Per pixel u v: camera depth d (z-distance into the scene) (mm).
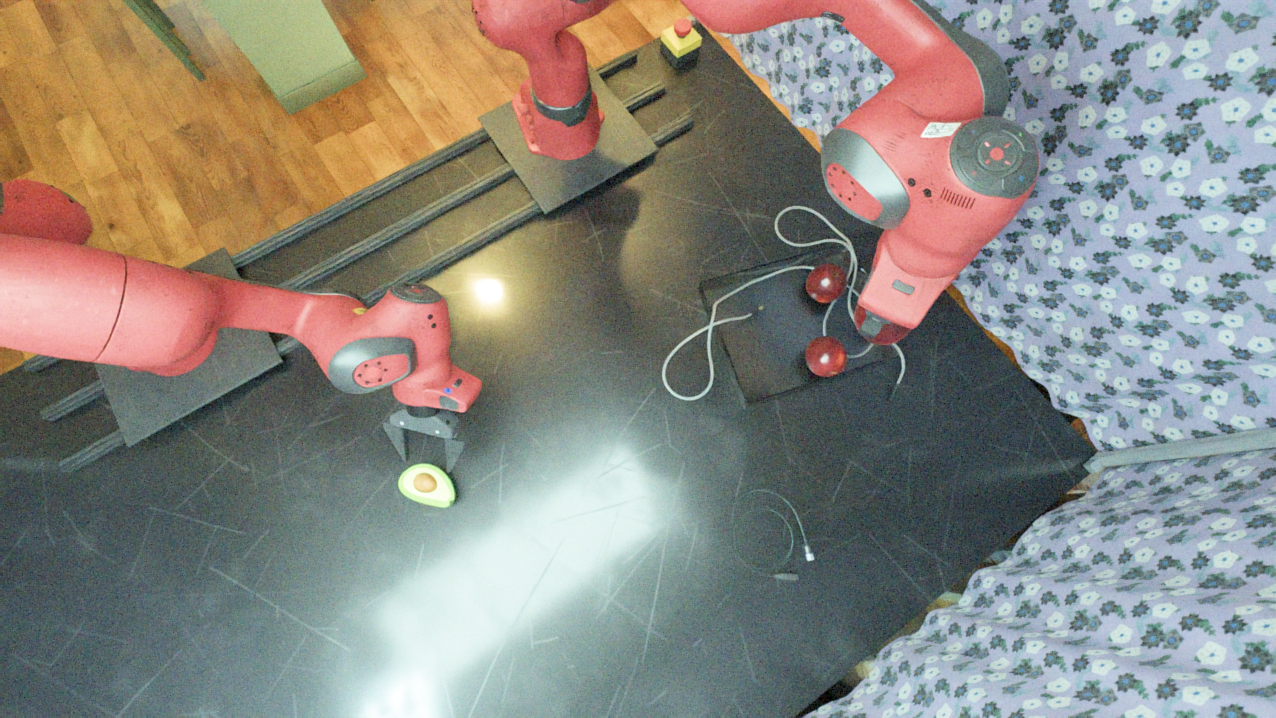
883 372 1077
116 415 1014
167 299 542
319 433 1033
